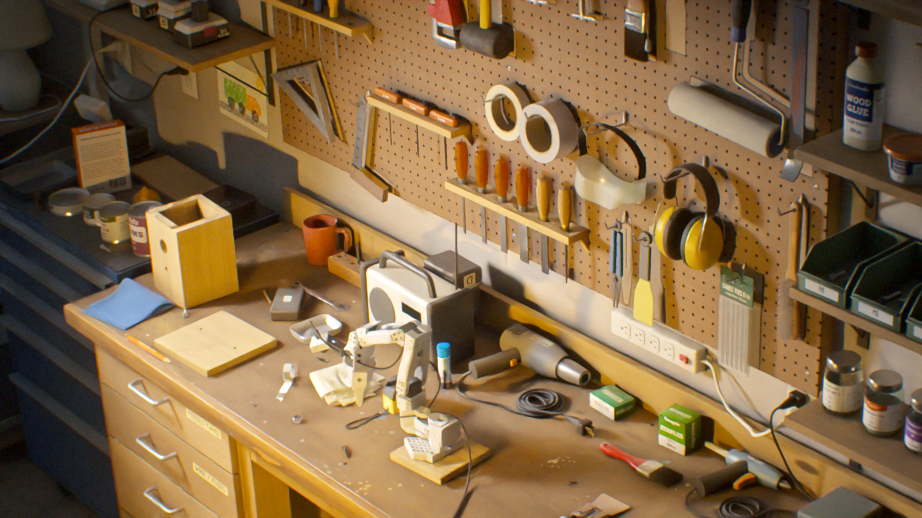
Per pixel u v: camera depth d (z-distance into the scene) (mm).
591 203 3747
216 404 3901
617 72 3566
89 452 4875
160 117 5080
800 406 3507
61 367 4770
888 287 3158
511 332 3989
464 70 3921
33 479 5357
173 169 4889
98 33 5077
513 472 3641
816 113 3214
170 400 4104
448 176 4083
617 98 3589
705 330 3609
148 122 5141
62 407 4907
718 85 3372
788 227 3352
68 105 5193
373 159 4281
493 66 3844
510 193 3936
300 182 4639
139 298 4269
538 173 3844
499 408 3849
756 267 3447
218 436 3981
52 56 5467
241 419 3846
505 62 3811
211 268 4273
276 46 4440
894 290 3163
